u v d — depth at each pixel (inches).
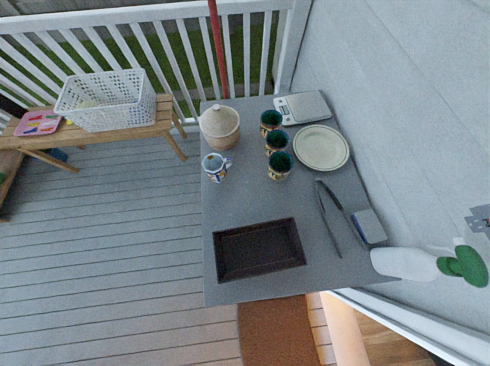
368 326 40.49
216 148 26.72
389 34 18.79
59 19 31.40
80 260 47.40
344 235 21.75
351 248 21.13
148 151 61.26
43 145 43.73
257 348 38.97
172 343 39.94
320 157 26.17
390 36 18.70
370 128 22.76
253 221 22.66
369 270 20.15
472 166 13.33
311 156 26.27
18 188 56.46
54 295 44.22
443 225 15.76
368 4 20.75
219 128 23.26
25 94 44.44
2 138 42.24
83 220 51.82
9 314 42.78
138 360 38.86
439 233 16.13
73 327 41.49
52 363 38.94
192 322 41.43
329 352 38.78
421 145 16.72
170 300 43.30
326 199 23.67
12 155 57.02
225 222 22.68
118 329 41.17
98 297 43.85
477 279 11.45
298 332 39.90
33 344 40.35
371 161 23.40
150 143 62.63
